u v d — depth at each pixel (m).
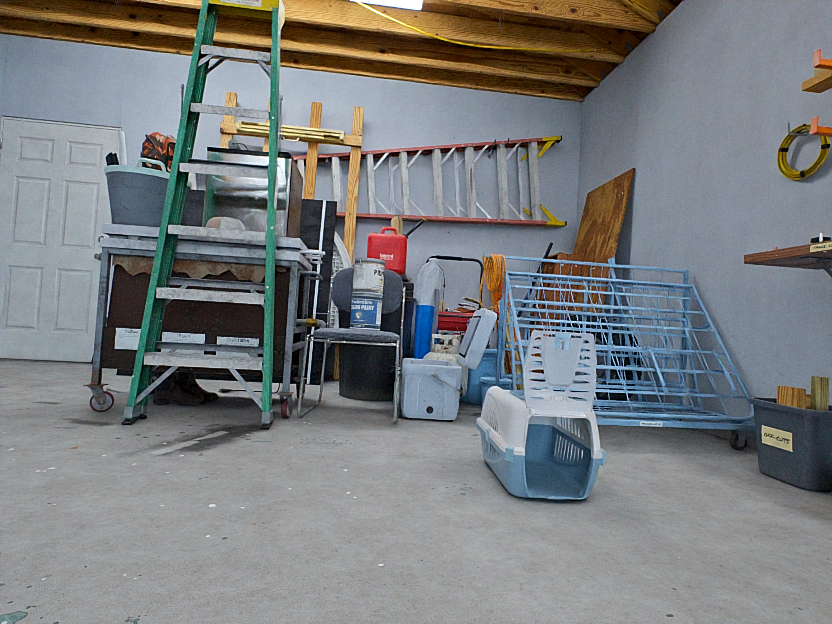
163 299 2.242
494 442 1.555
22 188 3.952
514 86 4.410
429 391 2.503
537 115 4.472
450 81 4.342
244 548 1.042
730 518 1.393
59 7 3.706
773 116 2.347
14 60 3.965
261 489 1.396
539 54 4.093
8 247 3.928
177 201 2.255
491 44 3.685
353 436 2.086
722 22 2.739
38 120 3.974
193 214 3.746
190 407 2.485
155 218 2.389
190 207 3.756
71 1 3.717
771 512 1.463
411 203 4.171
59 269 3.975
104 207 4.019
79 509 1.187
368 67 4.260
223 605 0.837
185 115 2.234
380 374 3.004
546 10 3.302
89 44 4.035
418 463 1.747
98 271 4.002
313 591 0.896
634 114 3.606
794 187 2.206
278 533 1.123
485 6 3.253
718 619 0.886
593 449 1.429
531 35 3.712
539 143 4.387
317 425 2.253
